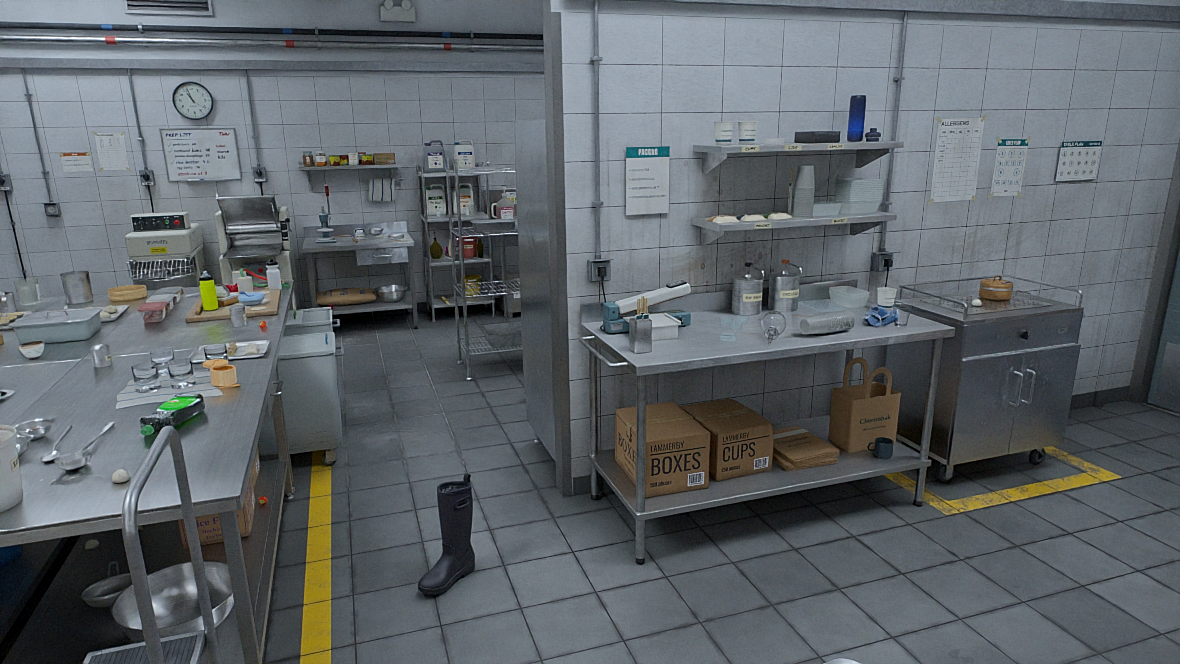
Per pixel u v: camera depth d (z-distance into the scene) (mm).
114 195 6219
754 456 3271
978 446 3603
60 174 6060
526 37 6886
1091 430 4298
